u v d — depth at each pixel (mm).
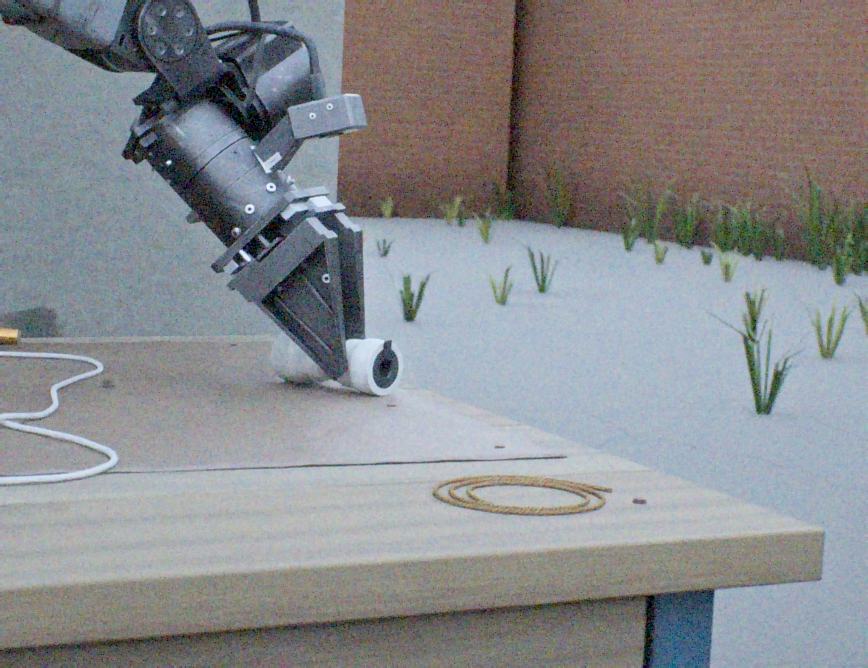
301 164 1549
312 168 1553
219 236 1231
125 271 1492
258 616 756
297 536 814
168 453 992
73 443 1002
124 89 1476
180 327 1517
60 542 783
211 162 1214
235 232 1214
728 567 858
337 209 1260
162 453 991
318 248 1198
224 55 1232
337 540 810
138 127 1214
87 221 1474
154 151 1225
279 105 1254
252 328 1545
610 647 848
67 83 1455
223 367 1323
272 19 1524
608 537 840
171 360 1350
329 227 1261
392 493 916
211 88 1252
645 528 863
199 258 1518
